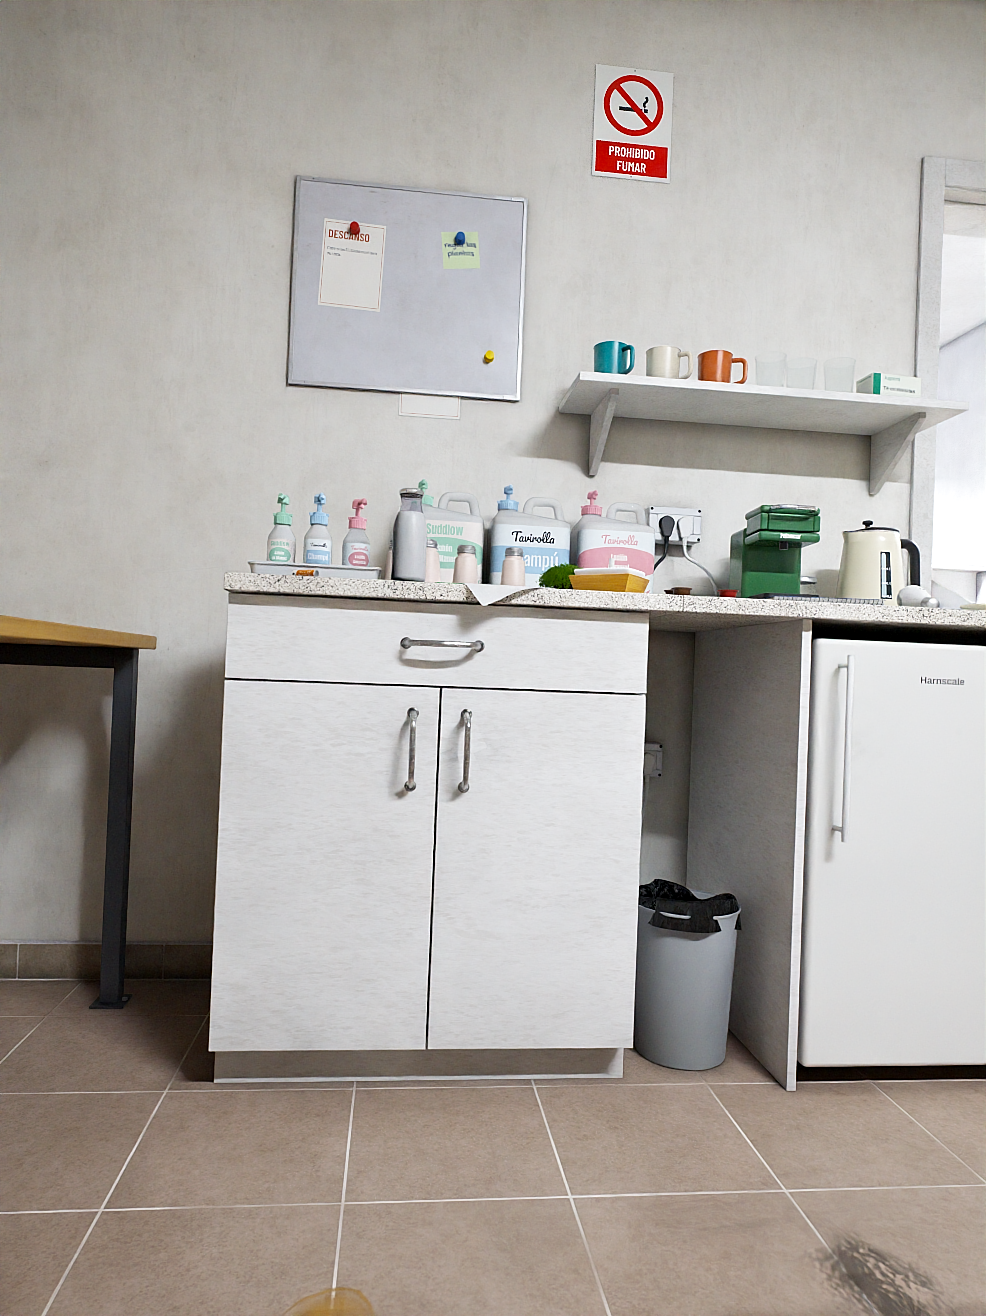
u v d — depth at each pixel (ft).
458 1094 4.901
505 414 6.834
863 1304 3.359
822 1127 4.695
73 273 6.479
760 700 5.683
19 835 6.405
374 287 6.696
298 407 6.656
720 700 6.383
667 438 6.979
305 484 6.657
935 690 5.222
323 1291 3.311
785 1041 5.136
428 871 4.868
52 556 6.447
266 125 6.646
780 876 5.289
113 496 6.499
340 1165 4.157
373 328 6.695
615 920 4.985
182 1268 3.410
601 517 6.462
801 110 7.127
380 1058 5.025
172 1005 6.007
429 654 4.879
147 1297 3.247
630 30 6.972
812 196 7.132
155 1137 4.337
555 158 6.895
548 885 4.944
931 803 5.213
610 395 6.262
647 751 6.755
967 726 5.243
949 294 12.875
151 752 6.514
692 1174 4.198
